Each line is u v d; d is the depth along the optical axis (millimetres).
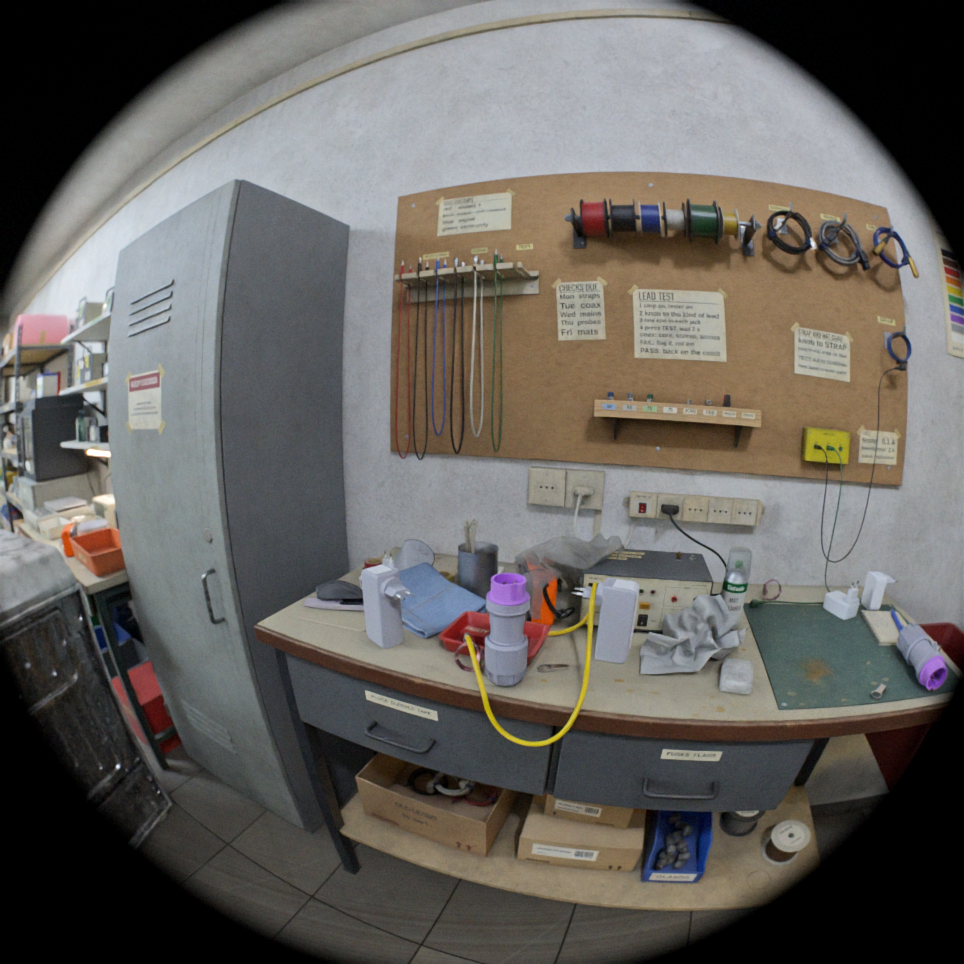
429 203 1032
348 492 1258
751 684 522
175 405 839
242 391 856
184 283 789
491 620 596
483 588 884
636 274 903
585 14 772
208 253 752
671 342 903
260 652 923
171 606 975
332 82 1083
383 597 686
